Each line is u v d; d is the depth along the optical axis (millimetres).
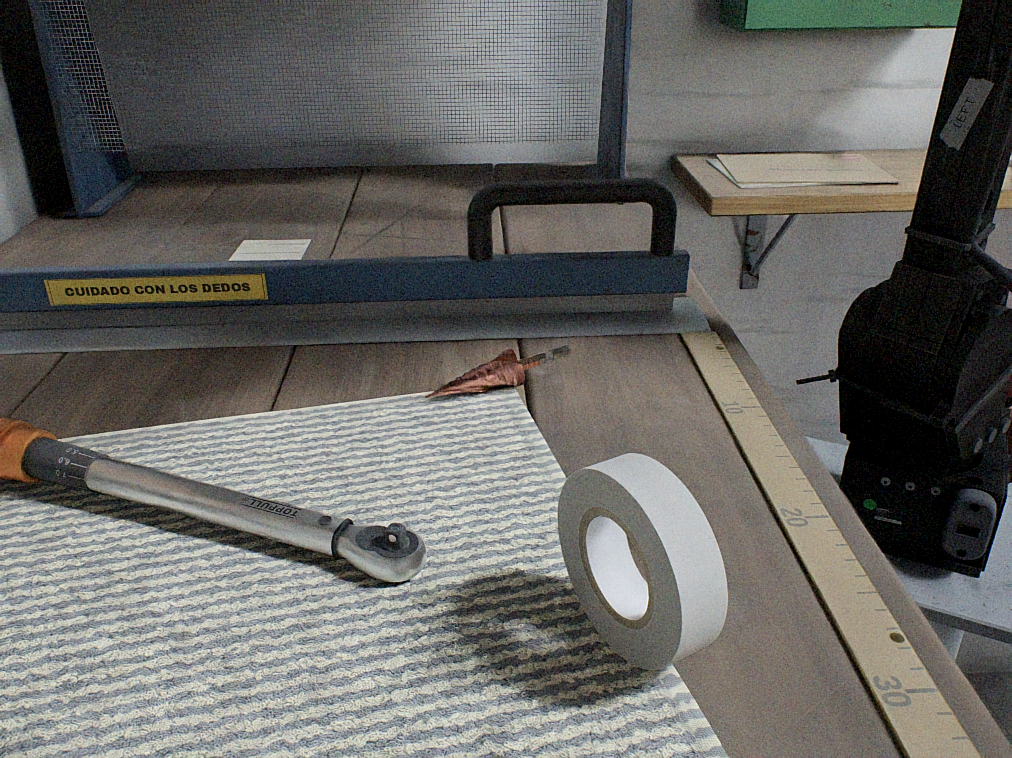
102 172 857
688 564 274
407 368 533
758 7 858
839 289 1100
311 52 940
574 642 322
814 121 1001
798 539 378
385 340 566
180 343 564
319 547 359
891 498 579
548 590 348
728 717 297
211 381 520
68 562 366
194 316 580
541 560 364
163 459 435
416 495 406
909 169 935
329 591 348
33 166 822
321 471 425
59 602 345
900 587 354
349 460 433
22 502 404
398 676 309
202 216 813
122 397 503
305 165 996
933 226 500
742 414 474
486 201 548
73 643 325
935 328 498
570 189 548
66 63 787
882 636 327
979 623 539
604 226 774
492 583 352
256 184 911
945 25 875
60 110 772
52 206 857
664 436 459
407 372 528
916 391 518
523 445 444
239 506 371
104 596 347
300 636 327
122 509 399
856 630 330
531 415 485
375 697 301
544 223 783
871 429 585
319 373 528
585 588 326
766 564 367
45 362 546
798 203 857
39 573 360
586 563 321
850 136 1011
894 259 1085
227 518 371
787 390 1164
